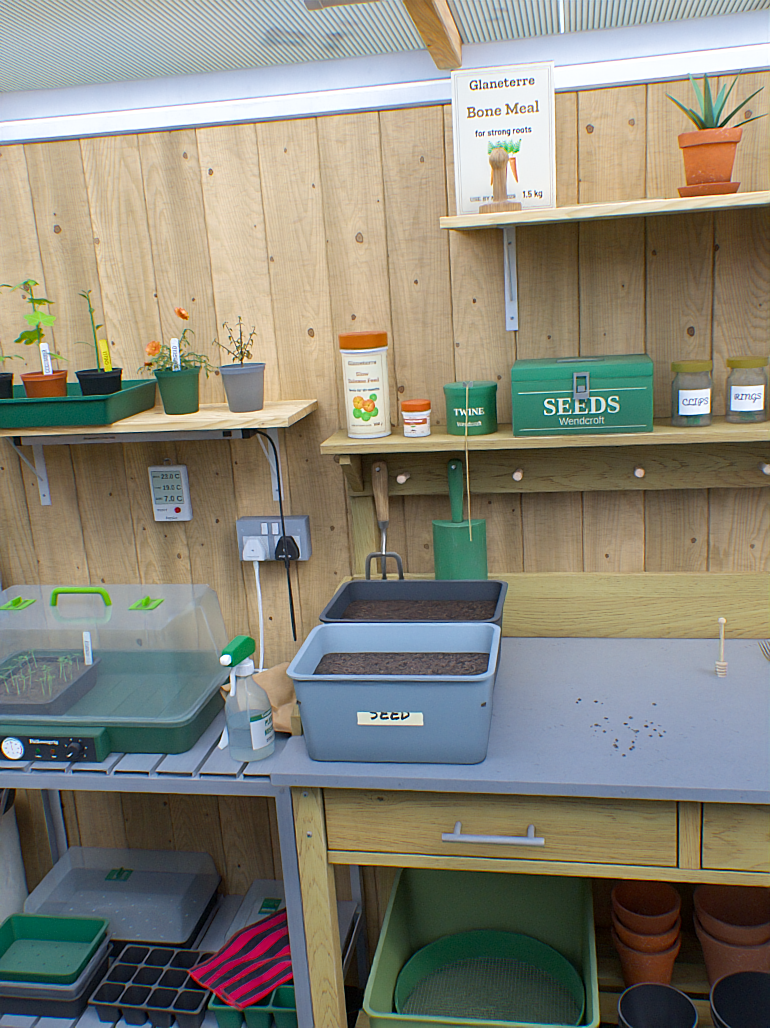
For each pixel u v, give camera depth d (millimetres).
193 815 2419
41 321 1992
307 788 1625
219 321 2084
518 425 1853
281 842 1828
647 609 2012
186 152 2005
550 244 1927
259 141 1974
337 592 1945
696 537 2025
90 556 2285
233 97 1991
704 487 1928
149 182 2035
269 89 1975
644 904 2095
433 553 2134
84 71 1988
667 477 1935
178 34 1783
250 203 2009
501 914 2174
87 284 2115
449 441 1880
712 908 2093
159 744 1895
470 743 1558
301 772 1588
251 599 2240
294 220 2002
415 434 1930
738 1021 1828
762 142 1816
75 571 2301
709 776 1497
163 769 1848
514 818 1584
